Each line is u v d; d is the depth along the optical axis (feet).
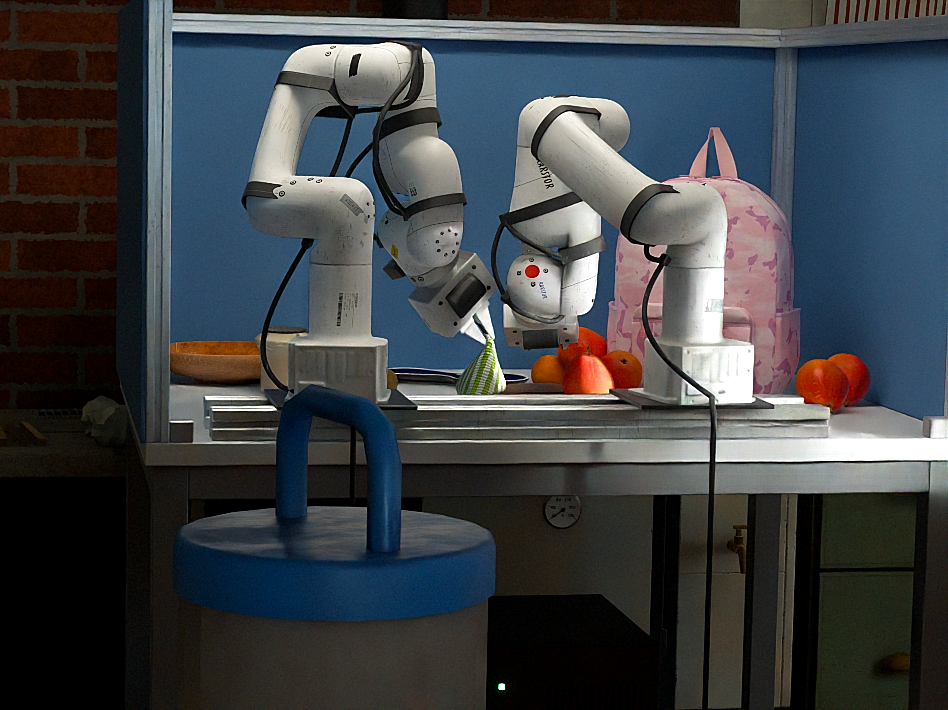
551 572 13.486
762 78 12.958
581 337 11.826
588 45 12.767
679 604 13.730
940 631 10.602
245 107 12.477
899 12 15.358
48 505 14.859
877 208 11.674
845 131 12.131
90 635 14.991
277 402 10.037
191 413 10.806
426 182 10.538
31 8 14.523
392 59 10.309
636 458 10.233
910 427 10.833
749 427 10.350
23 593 14.890
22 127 14.588
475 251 12.776
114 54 14.638
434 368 12.804
